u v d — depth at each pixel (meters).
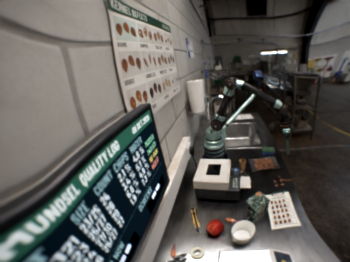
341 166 1.718
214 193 0.747
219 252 0.459
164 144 0.737
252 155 1.070
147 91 0.567
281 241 0.462
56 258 0.133
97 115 0.332
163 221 0.536
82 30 0.250
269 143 1.164
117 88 0.406
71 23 0.226
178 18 1.061
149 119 0.412
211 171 0.786
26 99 0.168
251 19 7.719
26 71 0.169
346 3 6.588
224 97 0.817
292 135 2.836
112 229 0.229
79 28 0.243
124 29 0.393
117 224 0.246
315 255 0.411
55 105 0.213
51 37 0.198
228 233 0.578
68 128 0.246
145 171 0.378
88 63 0.287
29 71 0.172
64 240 0.140
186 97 1.205
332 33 7.039
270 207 0.632
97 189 0.215
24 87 0.166
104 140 0.245
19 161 0.159
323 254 0.412
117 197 0.263
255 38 8.318
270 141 1.187
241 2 7.318
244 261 0.389
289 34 7.501
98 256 0.180
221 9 7.847
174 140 0.882
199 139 1.416
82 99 0.283
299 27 7.188
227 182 0.696
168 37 0.800
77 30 0.239
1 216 0.106
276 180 0.798
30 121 0.171
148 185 0.387
